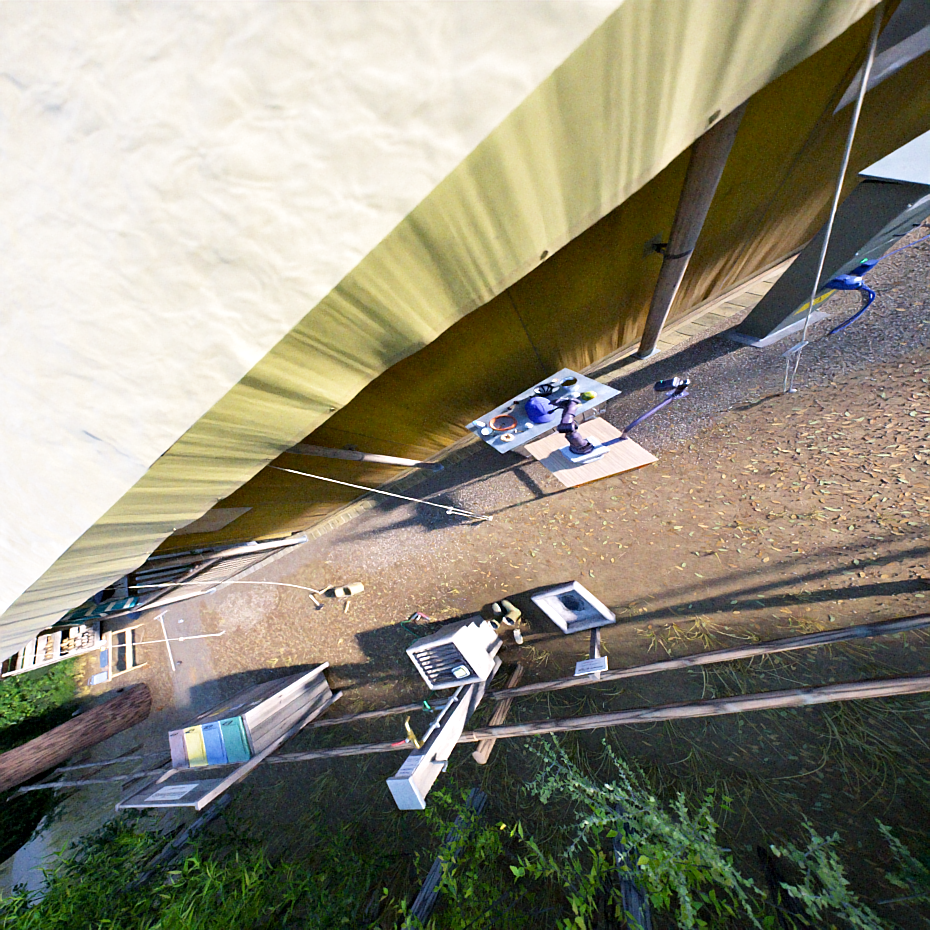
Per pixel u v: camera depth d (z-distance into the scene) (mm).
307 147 525
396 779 1268
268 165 547
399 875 2153
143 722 4589
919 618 1120
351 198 540
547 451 1733
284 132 524
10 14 586
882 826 1076
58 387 870
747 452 1773
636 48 432
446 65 451
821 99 973
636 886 1362
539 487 2345
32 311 799
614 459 1546
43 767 3665
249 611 3874
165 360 751
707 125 585
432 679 1929
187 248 636
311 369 782
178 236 630
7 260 771
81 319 765
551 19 411
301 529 3567
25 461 1037
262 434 951
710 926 1390
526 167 522
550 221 634
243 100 519
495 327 1420
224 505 2135
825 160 1227
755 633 1589
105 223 662
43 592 1502
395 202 529
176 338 722
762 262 1809
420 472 2987
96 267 703
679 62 466
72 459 979
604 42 415
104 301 729
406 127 490
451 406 2036
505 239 633
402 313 716
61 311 772
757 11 449
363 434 1933
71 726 4037
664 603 1805
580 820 1677
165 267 662
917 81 1044
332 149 520
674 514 1879
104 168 626
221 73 513
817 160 1211
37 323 808
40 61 599
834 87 953
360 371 870
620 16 397
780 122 994
